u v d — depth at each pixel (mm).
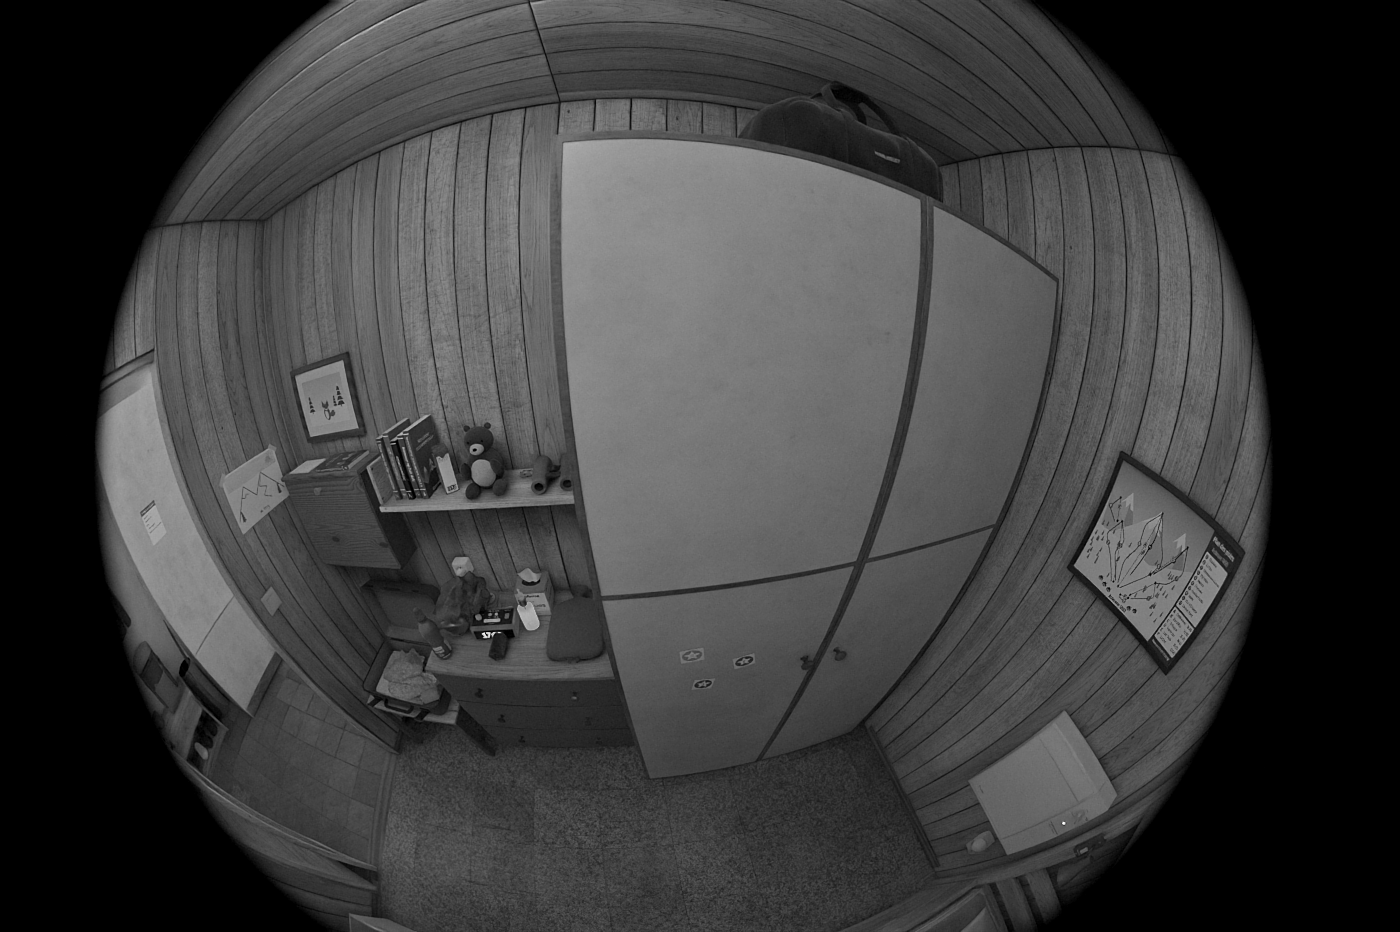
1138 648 220
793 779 1125
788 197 313
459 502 826
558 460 1026
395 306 717
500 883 552
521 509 1080
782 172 298
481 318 798
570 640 982
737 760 1119
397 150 482
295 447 792
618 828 922
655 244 324
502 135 562
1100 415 409
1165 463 224
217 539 373
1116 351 329
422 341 784
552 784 1078
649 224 313
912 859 591
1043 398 581
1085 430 459
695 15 251
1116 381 347
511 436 966
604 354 371
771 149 282
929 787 777
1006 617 689
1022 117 225
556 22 231
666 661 647
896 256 358
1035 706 487
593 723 1102
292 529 762
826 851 761
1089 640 382
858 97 400
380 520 866
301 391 713
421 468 802
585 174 274
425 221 630
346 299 654
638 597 545
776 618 636
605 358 373
